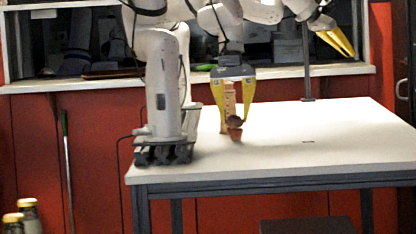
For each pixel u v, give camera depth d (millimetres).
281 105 3977
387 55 4477
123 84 4242
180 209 4117
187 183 2567
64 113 4496
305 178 2563
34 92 4244
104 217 4559
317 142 2947
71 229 4513
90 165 4528
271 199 4556
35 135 4508
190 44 8439
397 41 4325
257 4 3270
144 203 2575
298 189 2566
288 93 4495
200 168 2611
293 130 3233
